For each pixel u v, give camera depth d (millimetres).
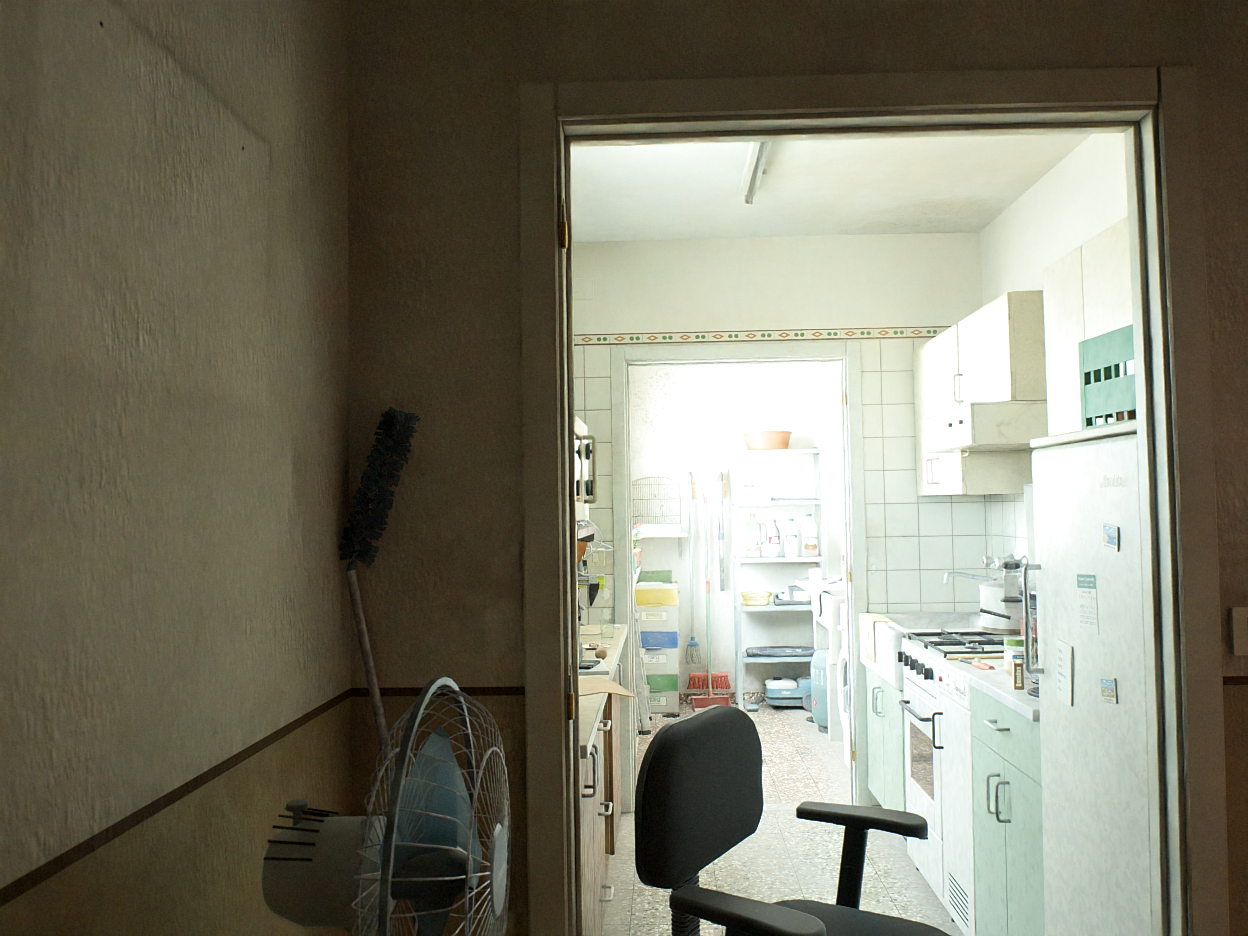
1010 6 1670
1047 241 3670
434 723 1658
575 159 3440
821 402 6839
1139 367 1719
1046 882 2237
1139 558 1773
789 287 4472
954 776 3031
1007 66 1666
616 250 4509
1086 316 2593
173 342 1081
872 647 4071
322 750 1523
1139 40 1659
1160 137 1642
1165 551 1640
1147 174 1673
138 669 995
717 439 6856
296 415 1444
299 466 1452
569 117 1679
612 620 4443
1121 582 1846
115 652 954
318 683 1512
